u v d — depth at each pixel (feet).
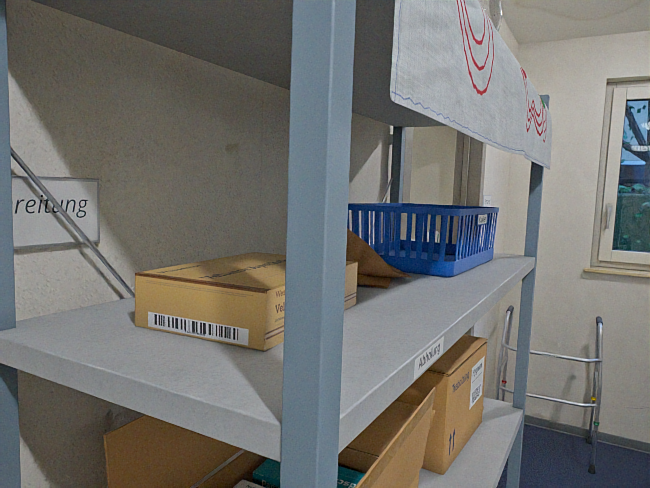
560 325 10.831
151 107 2.362
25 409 1.948
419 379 3.422
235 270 1.918
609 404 10.481
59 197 1.971
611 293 10.312
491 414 4.347
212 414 1.198
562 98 10.487
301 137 1.011
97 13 1.899
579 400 10.757
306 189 1.015
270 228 3.288
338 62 0.987
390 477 2.032
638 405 10.224
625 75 9.911
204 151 2.695
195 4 1.770
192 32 2.095
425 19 1.229
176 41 2.234
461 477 3.362
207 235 2.768
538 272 10.970
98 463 2.263
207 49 2.347
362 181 4.469
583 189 10.421
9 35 1.787
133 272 2.348
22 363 1.585
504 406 4.522
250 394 1.250
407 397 3.480
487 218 3.689
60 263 2.026
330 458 1.099
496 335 11.377
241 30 2.046
